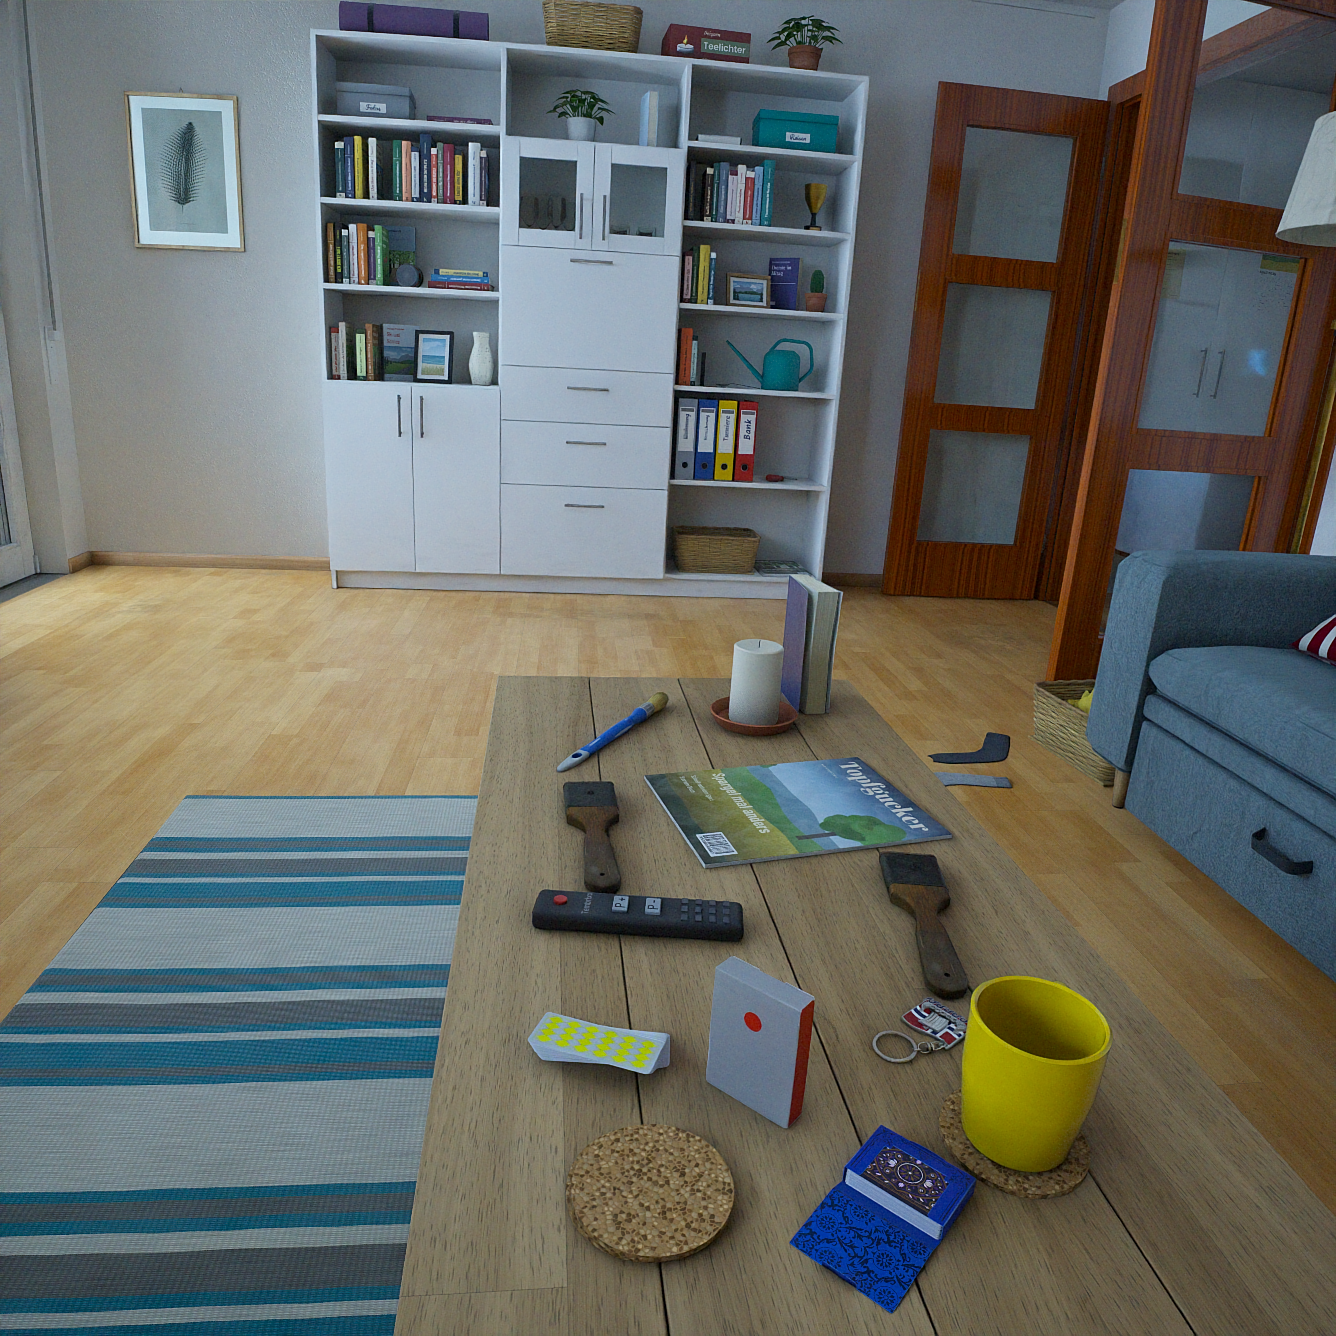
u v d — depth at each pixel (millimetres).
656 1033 661
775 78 3412
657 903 805
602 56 3269
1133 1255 512
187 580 3740
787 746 1212
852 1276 494
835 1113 609
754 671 1233
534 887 855
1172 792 1882
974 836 998
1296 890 1542
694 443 3724
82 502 3838
